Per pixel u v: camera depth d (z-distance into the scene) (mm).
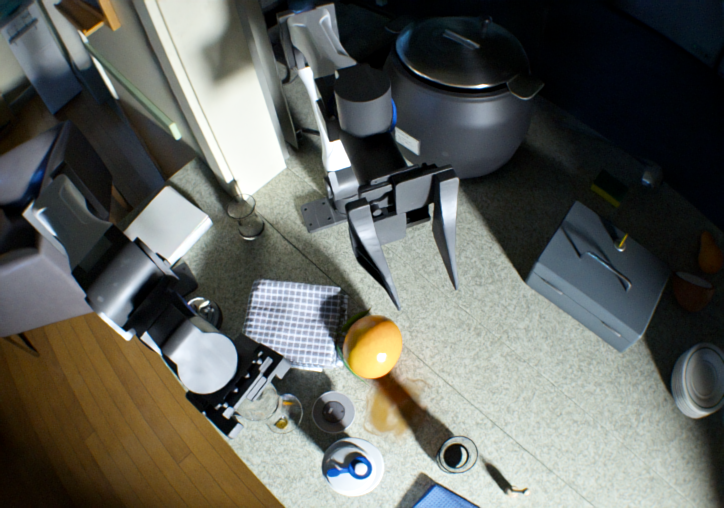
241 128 859
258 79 831
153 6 553
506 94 772
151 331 364
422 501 669
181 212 973
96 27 822
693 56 2545
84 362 1801
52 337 1874
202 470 1552
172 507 1477
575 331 794
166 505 1481
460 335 816
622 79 2393
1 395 1729
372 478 597
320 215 955
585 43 2584
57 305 1467
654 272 735
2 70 2562
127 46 900
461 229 922
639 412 698
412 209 471
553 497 651
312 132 1079
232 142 865
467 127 807
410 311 848
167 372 1758
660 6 2433
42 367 1798
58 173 475
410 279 879
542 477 673
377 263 452
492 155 873
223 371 378
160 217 973
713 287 716
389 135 500
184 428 1638
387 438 739
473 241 906
